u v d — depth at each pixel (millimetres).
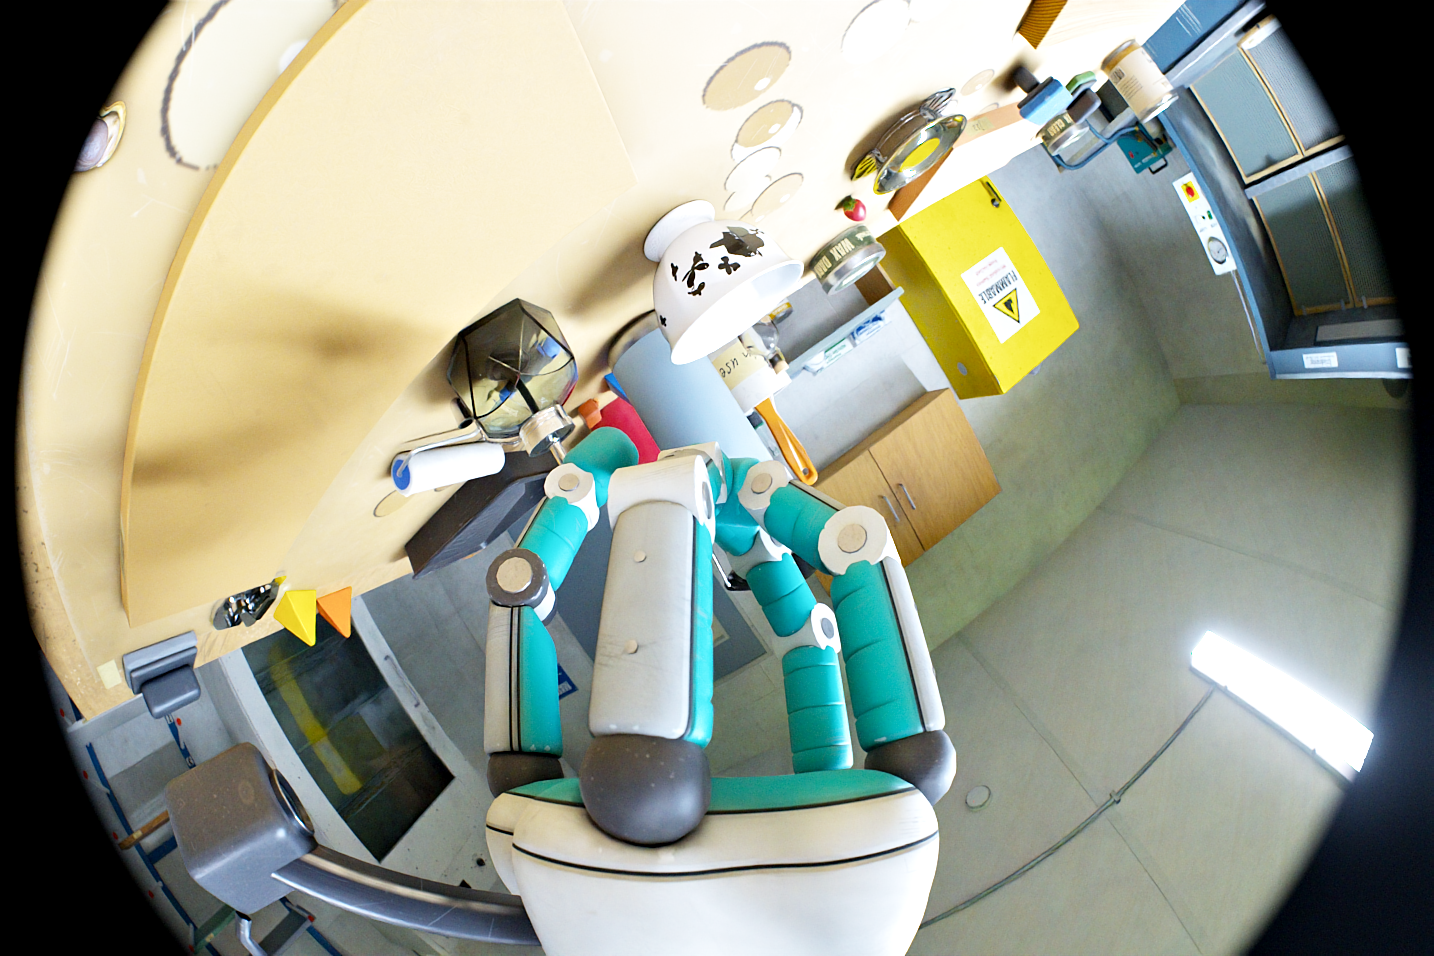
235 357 78
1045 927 533
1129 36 184
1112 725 972
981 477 1859
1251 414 1151
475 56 69
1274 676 387
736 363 514
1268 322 628
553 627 2466
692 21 111
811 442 2227
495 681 90
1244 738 406
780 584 138
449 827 1103
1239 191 578
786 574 139
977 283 1617
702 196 244
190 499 88
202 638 166
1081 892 547
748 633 2343
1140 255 1700
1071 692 1265
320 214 74
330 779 1073
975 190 1571
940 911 846
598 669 60
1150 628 1130
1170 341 1781
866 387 2174
